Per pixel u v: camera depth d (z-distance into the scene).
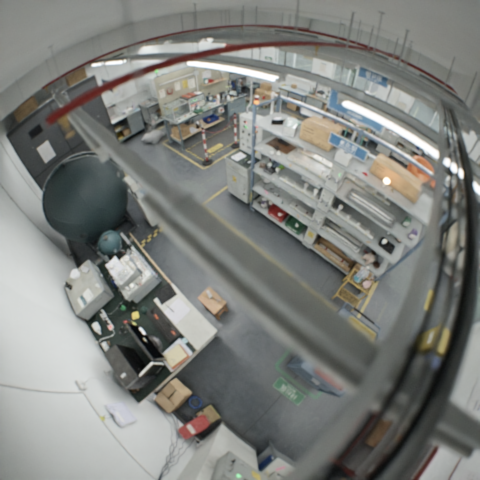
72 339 1.528
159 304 2.238
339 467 0.163
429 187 0.505
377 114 1.000
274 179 3.055
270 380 2.434
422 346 2.296
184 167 4.681
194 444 1.690
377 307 2.947
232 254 0.398
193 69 4.324
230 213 3.928
